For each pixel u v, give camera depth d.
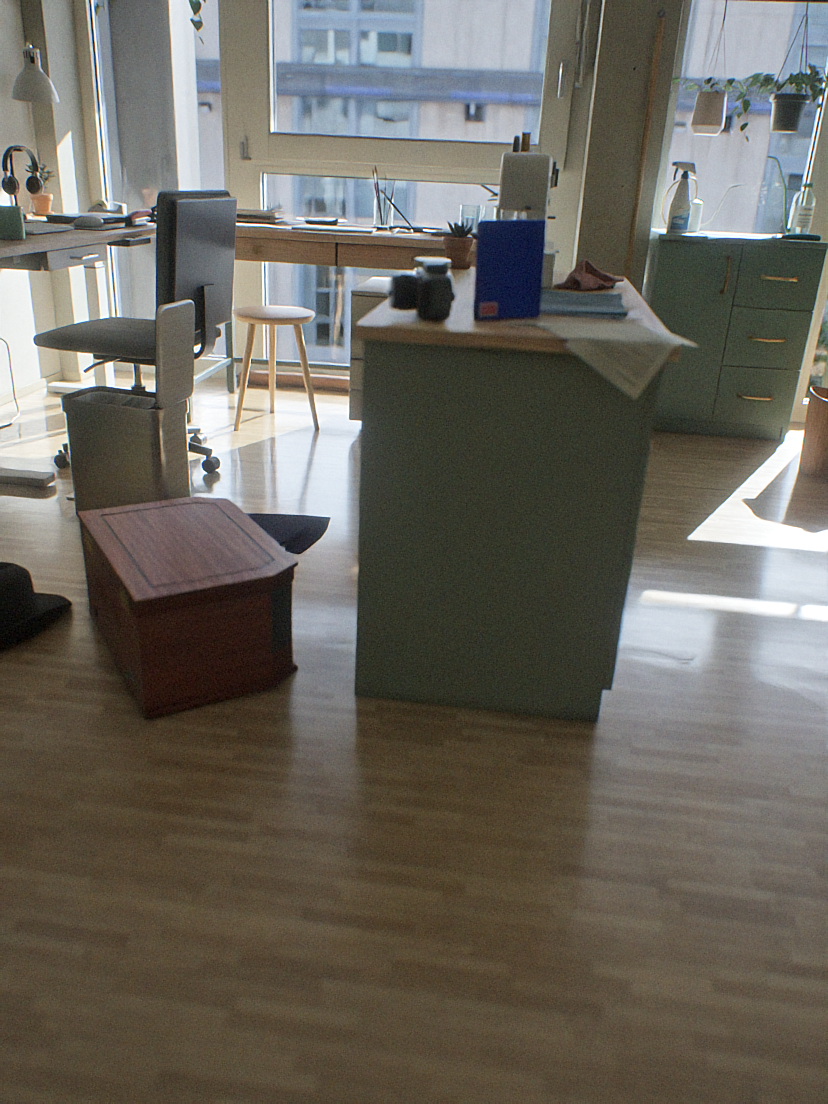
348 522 2.701
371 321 1.547
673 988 1.192
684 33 3.597
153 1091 1.027
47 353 4.092
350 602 2.205
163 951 1.209
